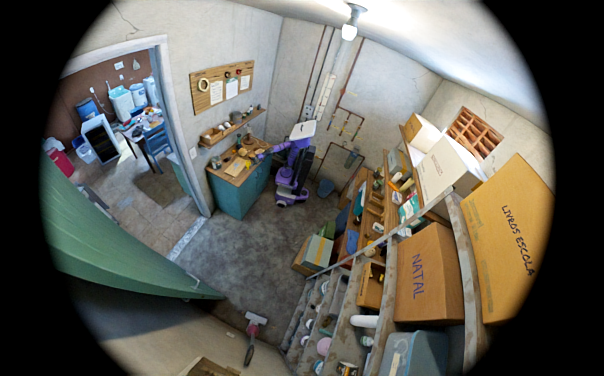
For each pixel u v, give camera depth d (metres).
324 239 1.788
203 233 1.962
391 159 1.465
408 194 1.275
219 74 1.162
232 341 0.906
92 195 1.193
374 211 1.481
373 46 1.348
